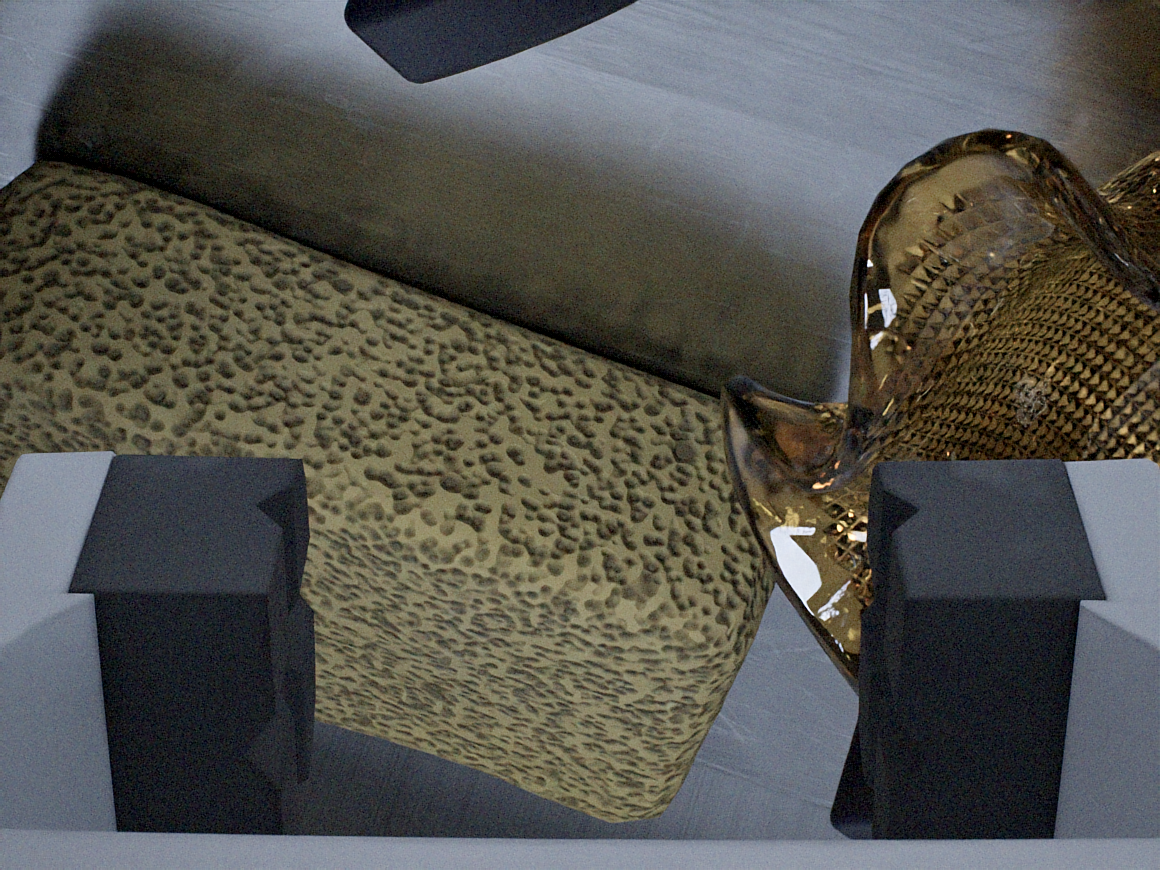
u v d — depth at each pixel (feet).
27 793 0.407
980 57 1.138
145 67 1.330
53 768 0.412
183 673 0.419
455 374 1.385
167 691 0.421
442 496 1.347
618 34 1.199
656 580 1.353
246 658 0.418
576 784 1.539
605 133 1.263
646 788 1.517
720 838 1.801
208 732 0.424
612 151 1.274
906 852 0.305
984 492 0.443
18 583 0.414
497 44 0.918
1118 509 0.437
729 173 1.260
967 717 0.421
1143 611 0.407
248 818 0.431
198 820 0.432
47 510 0.435
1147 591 0.412
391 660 1.466
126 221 1.386
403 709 1.527
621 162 1.279
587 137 1.270
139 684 0.420
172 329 1.367
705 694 1.405
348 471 1.349
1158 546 0.425
